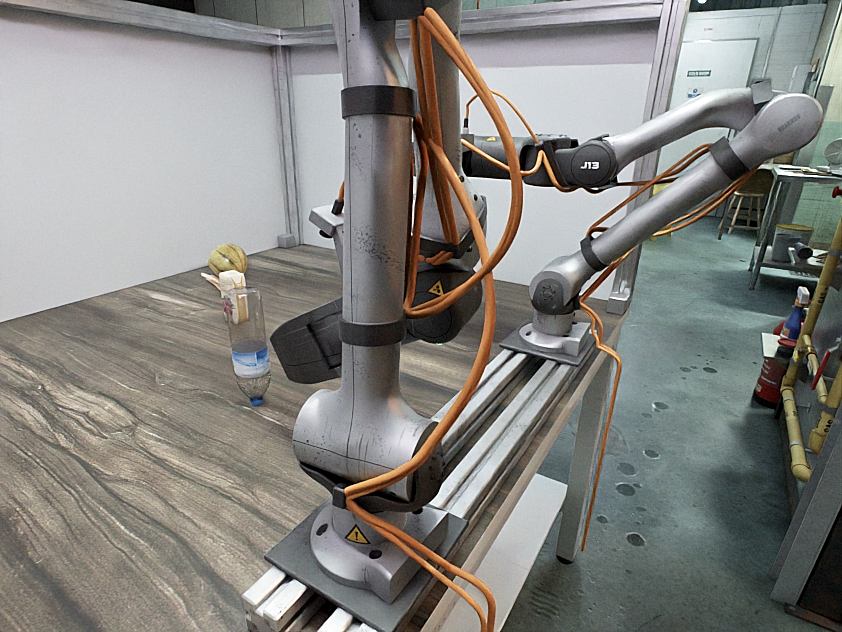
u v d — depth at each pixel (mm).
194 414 710
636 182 731
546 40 1066
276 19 1551
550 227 1194
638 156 689
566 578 1387
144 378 803
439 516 437
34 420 690
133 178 1169
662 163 6656
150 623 419
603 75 1031
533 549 1184
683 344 2842
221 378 807
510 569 1131
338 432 381
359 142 317
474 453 573
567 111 1090
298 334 574
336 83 1380
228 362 859
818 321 1858
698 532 1548
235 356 686
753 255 4187
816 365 1493
